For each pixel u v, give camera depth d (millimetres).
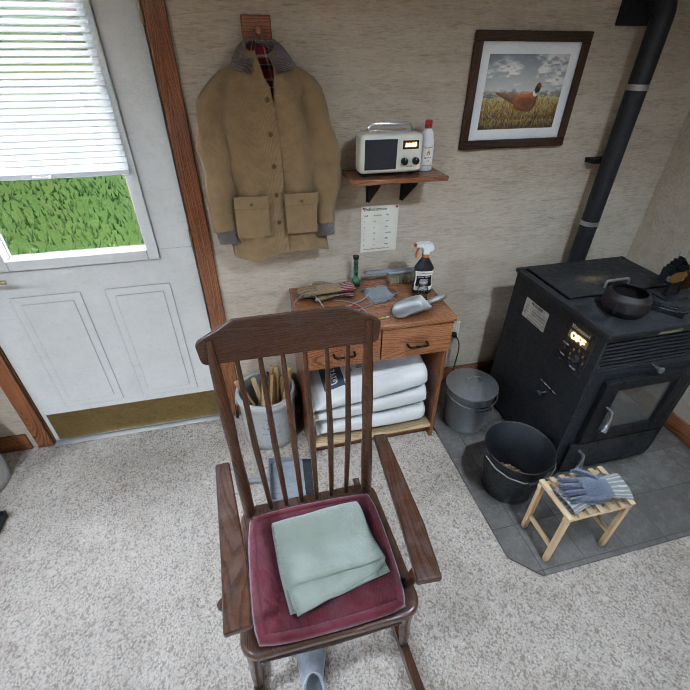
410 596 1175
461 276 2209
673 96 1915
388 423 2135
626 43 1732
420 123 1718
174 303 1909
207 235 1755
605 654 1430
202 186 1657
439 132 1757
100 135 1463
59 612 1534
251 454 2140
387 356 1822
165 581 1625
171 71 1414
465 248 2115
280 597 1142
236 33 1410
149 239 1716
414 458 2121
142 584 1615
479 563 1685
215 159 1513
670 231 2136
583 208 2148
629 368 1694
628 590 1601
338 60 1524
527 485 1773
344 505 1323
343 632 1104
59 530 1797
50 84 1348
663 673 1387
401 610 1145
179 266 1822
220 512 1152
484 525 1821
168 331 1978
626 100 1756
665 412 1904
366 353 1249
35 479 2012
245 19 1372
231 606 944
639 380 1708
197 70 1442
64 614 1528
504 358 2240
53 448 2170
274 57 1384
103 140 1477
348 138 1684
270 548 1257
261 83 1408
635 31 1713
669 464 2080
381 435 1398
